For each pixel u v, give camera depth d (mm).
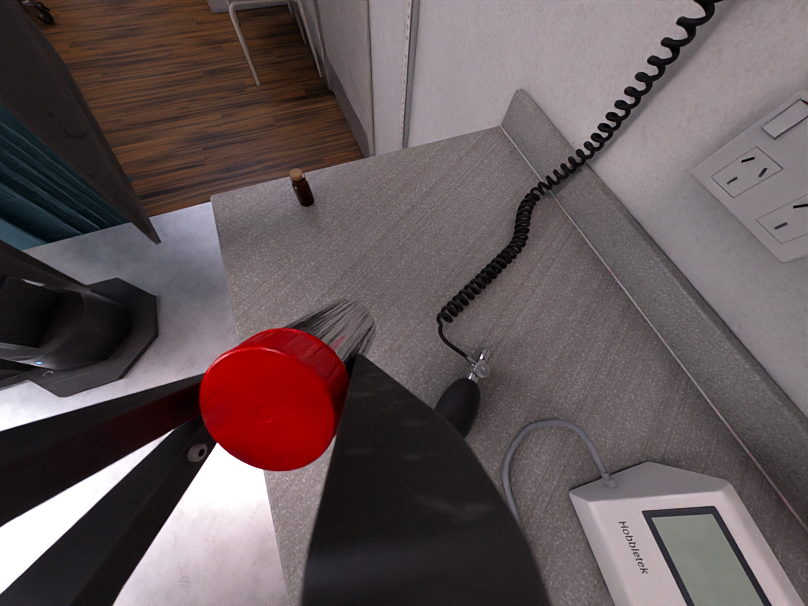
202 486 386
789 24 200
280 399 64
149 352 451
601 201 358
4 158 744
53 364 390
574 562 254
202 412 67
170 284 498
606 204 353
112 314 431
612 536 232
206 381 65
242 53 1977
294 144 1663
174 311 479
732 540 201
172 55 1921
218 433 68
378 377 65
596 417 304
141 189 1471
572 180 387
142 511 57
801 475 265
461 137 465
